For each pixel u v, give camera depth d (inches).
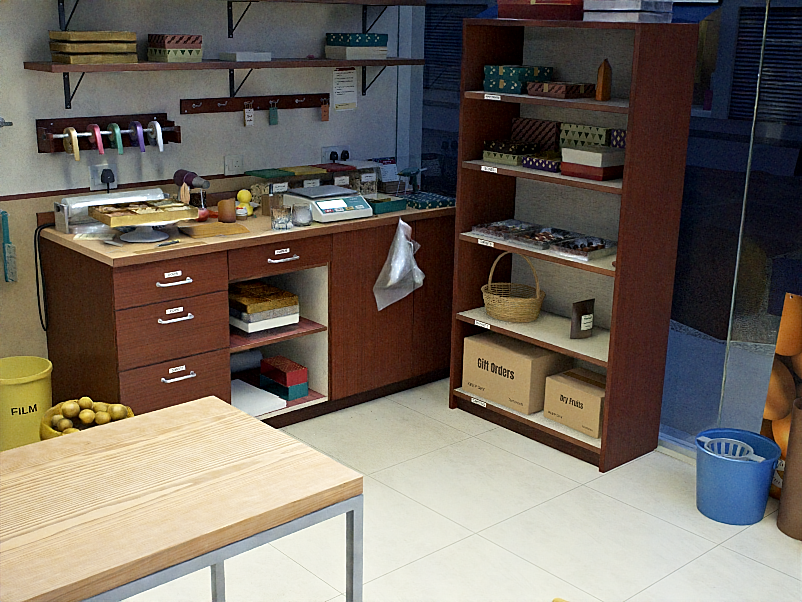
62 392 165.21
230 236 157.11
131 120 167.57
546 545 137.32
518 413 172.55
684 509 148.33
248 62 168.55
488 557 133.94
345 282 173.06
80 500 65.02
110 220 146.26
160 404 153.50
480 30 167.33
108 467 69.77
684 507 148.94
